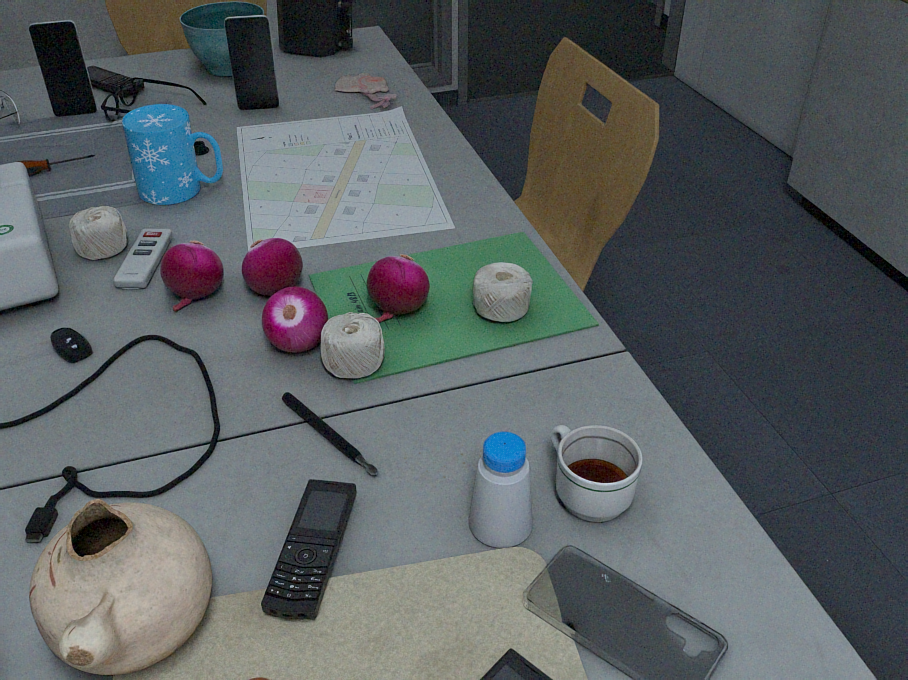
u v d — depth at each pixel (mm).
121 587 659
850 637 1578
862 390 2099
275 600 754
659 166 2991
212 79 1708
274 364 1036
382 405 987
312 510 840
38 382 1011
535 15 4195
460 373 1023
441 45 3218
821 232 2659
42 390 1001
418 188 1365
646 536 837
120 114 1581
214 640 745
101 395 994
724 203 2795
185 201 1337
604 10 4254
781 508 1815
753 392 2095
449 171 1410
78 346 1048
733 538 835
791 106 2973
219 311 1118
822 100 2504
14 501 871
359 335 991
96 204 1329
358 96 1641
